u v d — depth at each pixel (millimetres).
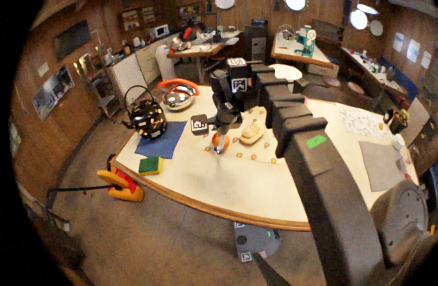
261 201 434
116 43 1822
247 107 312
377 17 1431
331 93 2254
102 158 1350
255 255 593
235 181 491
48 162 653
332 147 125
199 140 628
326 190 95
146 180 481
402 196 69
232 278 624
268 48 2979
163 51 2247
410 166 393
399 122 505
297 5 2046
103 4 1056
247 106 310
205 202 435
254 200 438
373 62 1667
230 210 417
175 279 565
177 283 539
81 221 646
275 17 2411
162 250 744
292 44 1899
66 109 1085
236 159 558
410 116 1079
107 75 1515
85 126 1547
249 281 602
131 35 2109
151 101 577
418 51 744
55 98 1470
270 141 613
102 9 1106
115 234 727
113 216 859
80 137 1439
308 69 2693
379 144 546
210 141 623
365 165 477
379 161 475
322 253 78
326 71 2580
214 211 413
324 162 113
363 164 484
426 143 606
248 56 2424
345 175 102
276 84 218
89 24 1016
